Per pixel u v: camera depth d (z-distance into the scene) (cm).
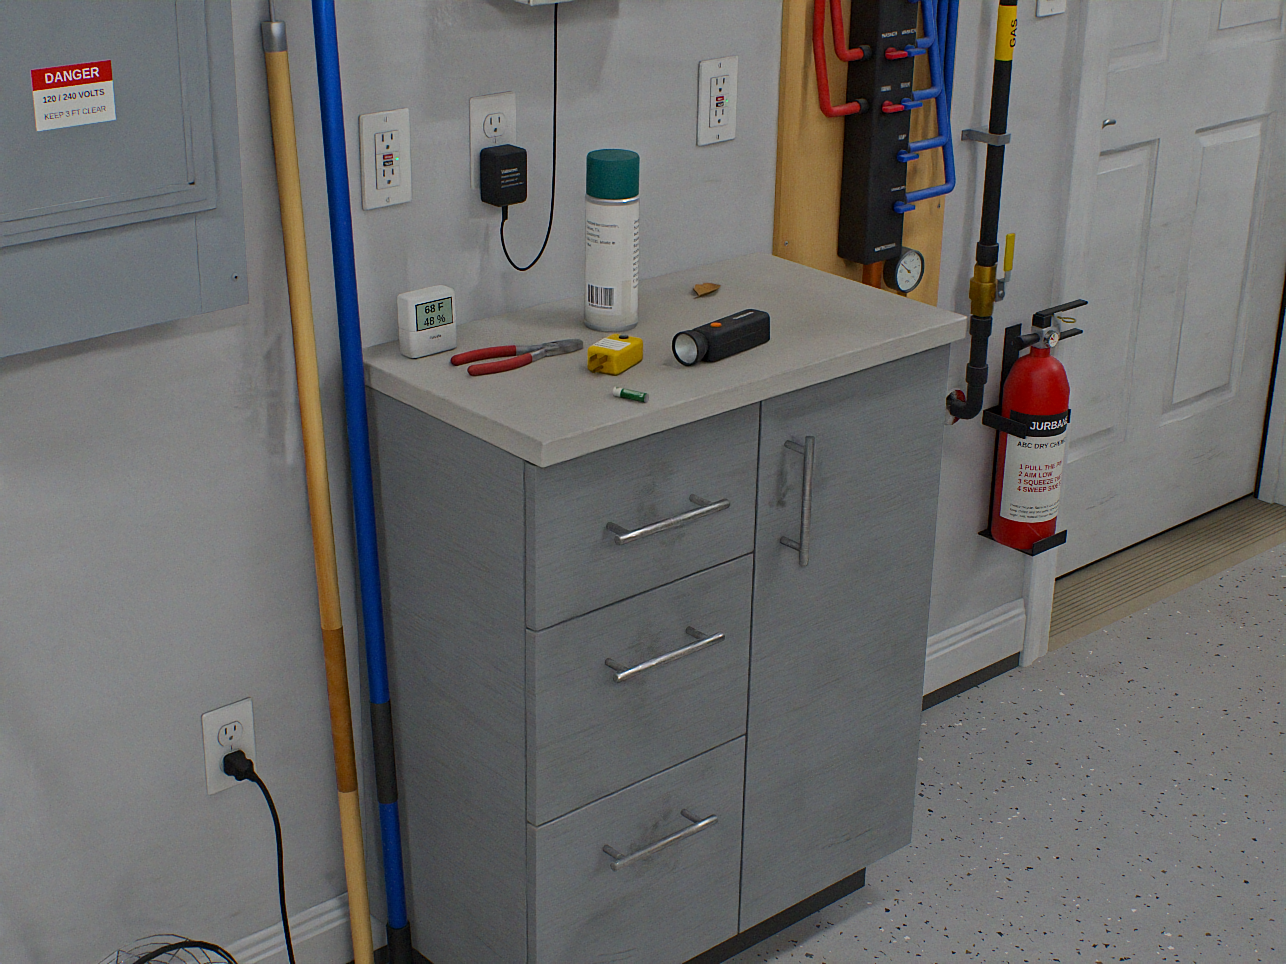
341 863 270.4
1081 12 320.9
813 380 243.8
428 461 235.7
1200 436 415.3
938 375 263.1
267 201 231.9
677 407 229.5
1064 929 290.7
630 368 239.6
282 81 225.0
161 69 206.0
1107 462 394.9
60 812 238.1
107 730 239.0
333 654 247.2
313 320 241.0
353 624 259.3
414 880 262.6
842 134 291.1
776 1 276.1
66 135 201.3
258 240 232.6
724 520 243.7
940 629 346.8
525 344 247.0
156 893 251.2
